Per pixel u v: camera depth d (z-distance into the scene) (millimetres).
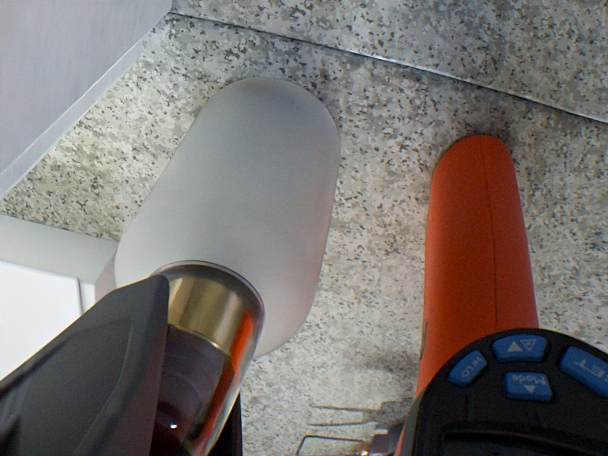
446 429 71
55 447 84
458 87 161
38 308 227
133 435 78
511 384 71
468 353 82
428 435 71
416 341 192
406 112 171
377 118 177
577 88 137
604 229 143
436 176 165
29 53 111
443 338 109
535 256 159
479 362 78
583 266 150
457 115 163
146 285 112
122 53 158
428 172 173
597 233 144
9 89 107
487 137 157
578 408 65
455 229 135
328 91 181
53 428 89
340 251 196
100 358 99
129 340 98
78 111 160
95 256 228
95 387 93
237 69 192
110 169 226
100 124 221
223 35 191
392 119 174
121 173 225
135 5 160
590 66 133
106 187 229
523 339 77
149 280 113
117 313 108
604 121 135
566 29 135
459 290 116
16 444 89
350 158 185
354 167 185
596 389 66
